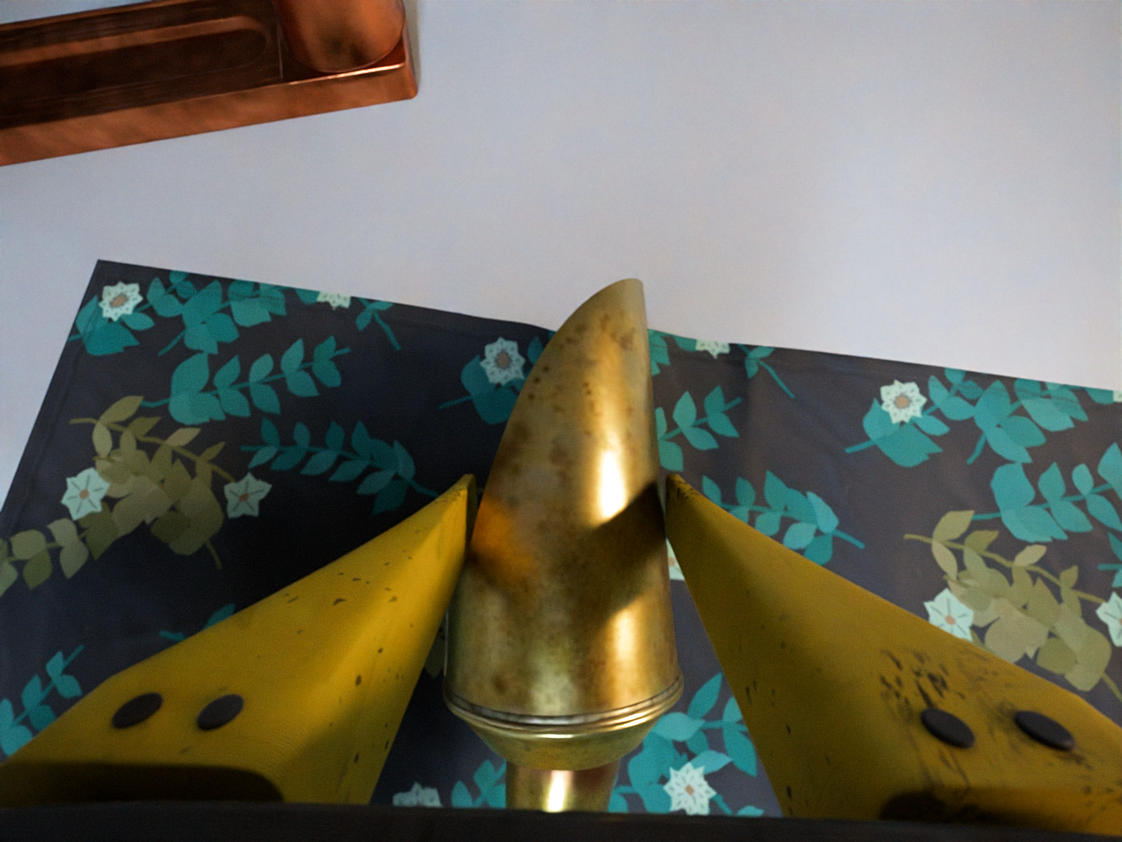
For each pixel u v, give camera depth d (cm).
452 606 13.0
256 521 19.1
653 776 17.1
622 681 11.1
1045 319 20.7
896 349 20.5
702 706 17.5
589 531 11.6
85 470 19.6
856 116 23.0
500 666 11.2
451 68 23.8
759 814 16.8
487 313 21.0
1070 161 22.4
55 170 22.8
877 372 20.2
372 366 20.4
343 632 6.5
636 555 12.1
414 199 22.3
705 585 9.8
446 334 20.7
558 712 10.6
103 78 22.3
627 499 12.3
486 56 24.0
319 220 22.1
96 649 18.1
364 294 21.3
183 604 18.4
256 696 5.3
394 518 19.1
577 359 12.6
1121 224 21.7
